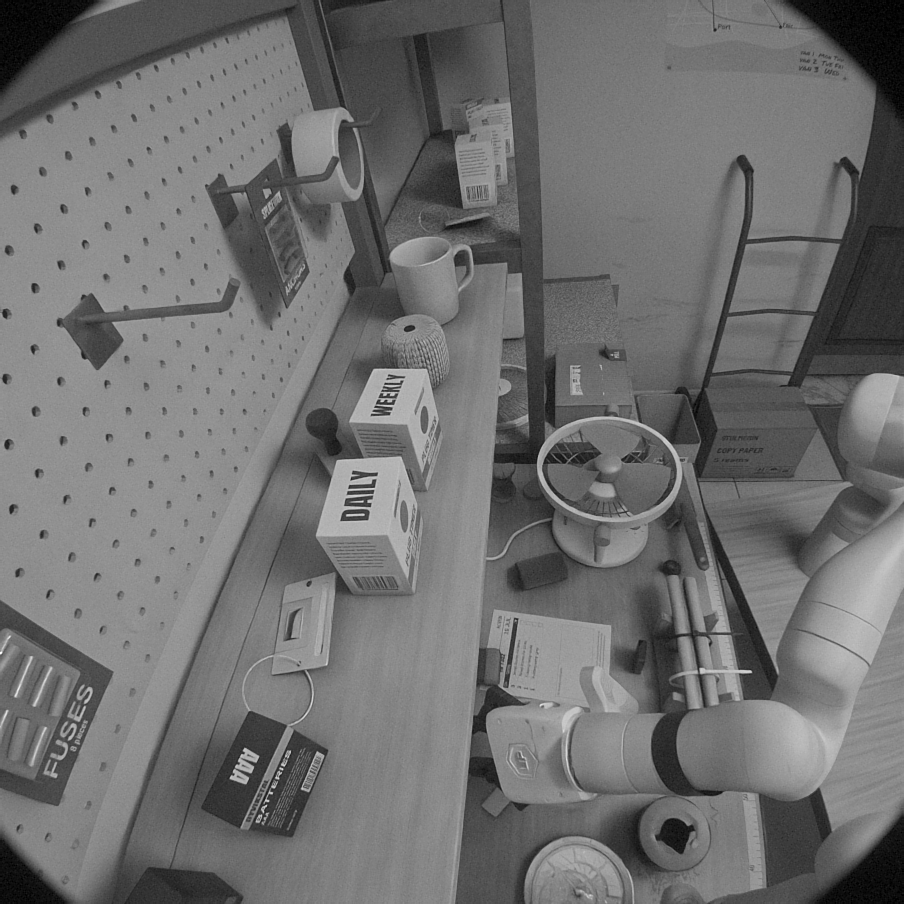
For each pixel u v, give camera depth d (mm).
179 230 374
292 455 559
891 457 397
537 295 852
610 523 785
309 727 362
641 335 2089
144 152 331
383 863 296
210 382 417
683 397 1905
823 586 375
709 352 2103
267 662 401
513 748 502
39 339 261
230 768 280
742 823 638
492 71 1428
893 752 687
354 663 390
